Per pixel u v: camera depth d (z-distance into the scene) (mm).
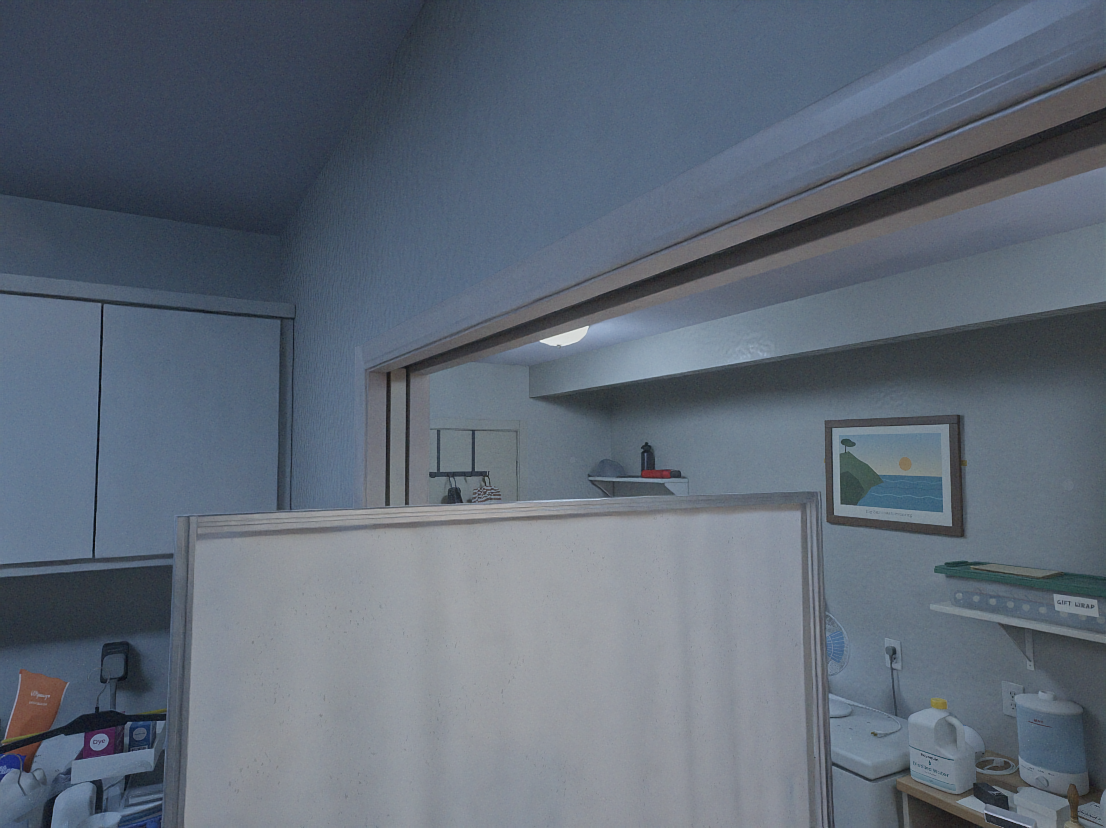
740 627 1913
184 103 1726
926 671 2843
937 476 2809
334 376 1908
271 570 1311
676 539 1801
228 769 1258
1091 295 1851
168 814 1172
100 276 2432
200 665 1249
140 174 2148
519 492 4386
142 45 1493
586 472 4647
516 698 1546
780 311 2723
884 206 611
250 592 1289
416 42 1385
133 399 2170
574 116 867
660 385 4319
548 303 927
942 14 471
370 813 1375
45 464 2057
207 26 1425
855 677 3115
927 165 503
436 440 4159
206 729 1249
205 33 1448
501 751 1530
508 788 1530
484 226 1088
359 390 1642
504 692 1537
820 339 2561
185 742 1188
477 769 1507
